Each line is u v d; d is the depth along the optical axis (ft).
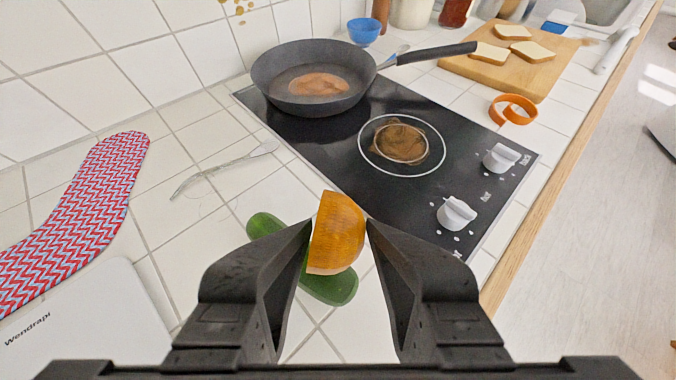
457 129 1.197
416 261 0.247
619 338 3.073
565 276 3.542
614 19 2.350
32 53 0.900
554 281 3.499
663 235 3.945
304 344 0.667
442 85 1.476
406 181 0.996
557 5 2.131
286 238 0.327
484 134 1.175
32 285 0.746
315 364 0.182
